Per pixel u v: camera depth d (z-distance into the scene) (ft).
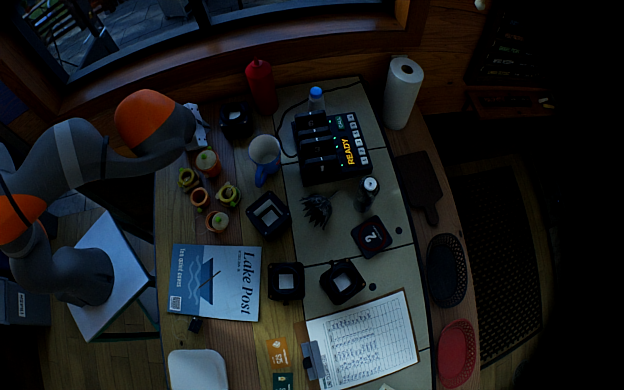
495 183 5.638
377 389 2.036
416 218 3.036
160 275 2.758
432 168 3.142
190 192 3.026
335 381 2.131
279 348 2.340
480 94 3.413
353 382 2.096
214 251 2.738
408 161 3.229
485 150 5.496
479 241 5.298
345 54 2.943
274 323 2.433
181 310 2.580
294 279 2.324
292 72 3.170
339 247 2.578
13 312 4.854
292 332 2.378
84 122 1.538
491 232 5.304
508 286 4.728
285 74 3.191
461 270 2.643
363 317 2.301
